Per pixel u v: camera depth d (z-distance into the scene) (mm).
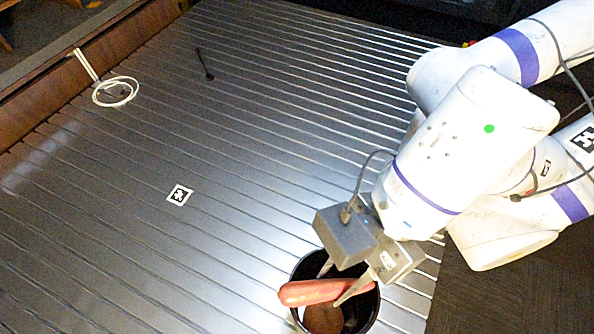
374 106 1074
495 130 289
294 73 1177
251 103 1088
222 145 982
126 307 714
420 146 340
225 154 963
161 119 1048
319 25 1359
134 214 848
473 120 297
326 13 1413
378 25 1355
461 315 1390
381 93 1113
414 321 692
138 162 948
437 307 1409
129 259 789
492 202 540
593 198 488
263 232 815
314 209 863
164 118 1050
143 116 1056
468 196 330
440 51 480
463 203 337
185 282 744
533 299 1425
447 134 315
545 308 1403
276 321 695
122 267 766
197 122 1038
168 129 1022
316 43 1284
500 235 519
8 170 948
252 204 862
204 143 987
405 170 351
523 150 300
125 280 748
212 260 786
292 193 881
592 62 1937
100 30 1158
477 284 1464
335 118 1044
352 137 1000
